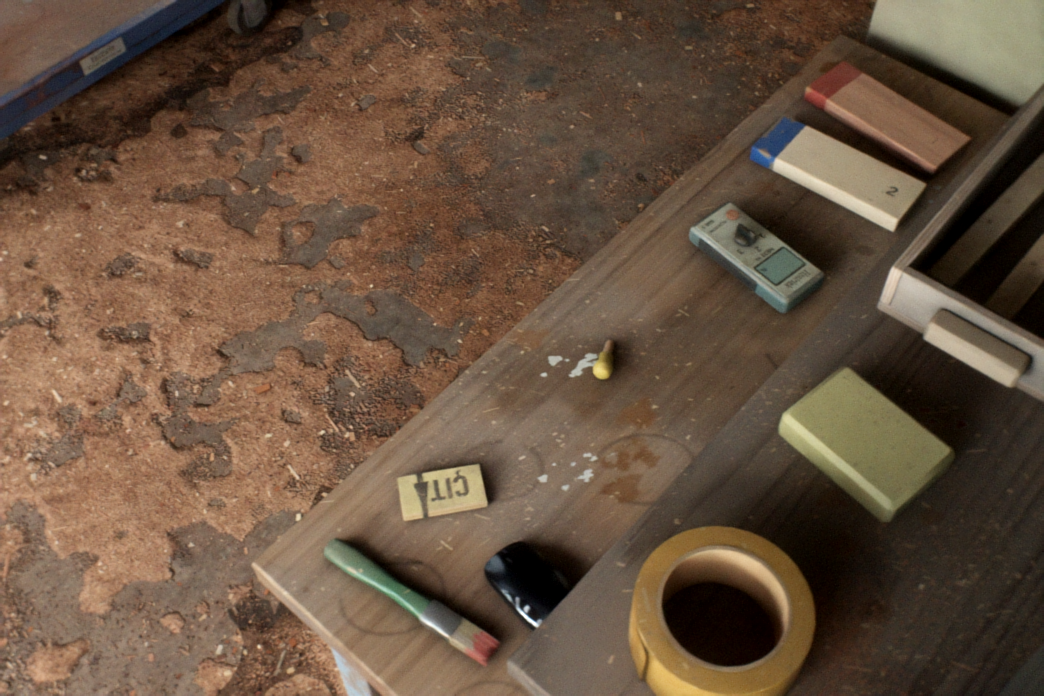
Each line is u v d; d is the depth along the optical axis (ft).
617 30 9.670
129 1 8.929
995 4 4.882
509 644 3.662
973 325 2.819
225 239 8.403
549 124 9.031
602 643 2.495
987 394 2.847
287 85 9.356
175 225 8.492
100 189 8.721
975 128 4.964
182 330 7.927
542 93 9.239
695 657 2.310
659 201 4.755
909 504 2.660
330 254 8.299
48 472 7.293
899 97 4.982
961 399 2.840
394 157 8.855
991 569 2.577
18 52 8.605
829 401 2.743
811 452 2.709
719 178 4.824
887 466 2.637
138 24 8.629
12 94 8.190
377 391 7.600
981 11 4.946
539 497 3.966
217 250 8.343
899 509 2.615
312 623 3.755
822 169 4.742
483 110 9.138
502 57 9.501
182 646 6.605
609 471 4.020
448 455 4.071
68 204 8.637
